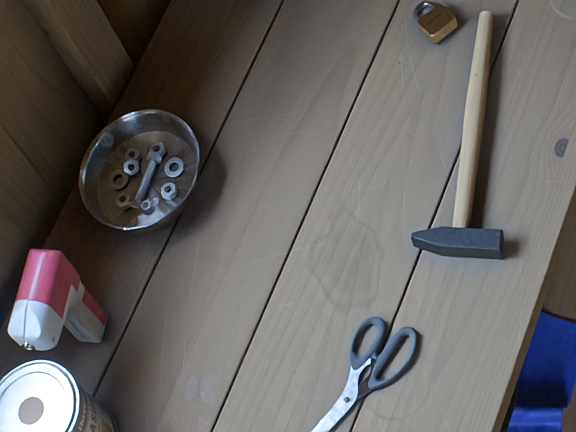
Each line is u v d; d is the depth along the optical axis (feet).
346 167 4.861
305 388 4.467
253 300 4.643
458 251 4.596
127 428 4.463
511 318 4.510
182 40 5.216
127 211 4.823
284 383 4.483
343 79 5.047
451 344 4.488
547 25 5.067
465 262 4.628
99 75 4.956
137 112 4.912
